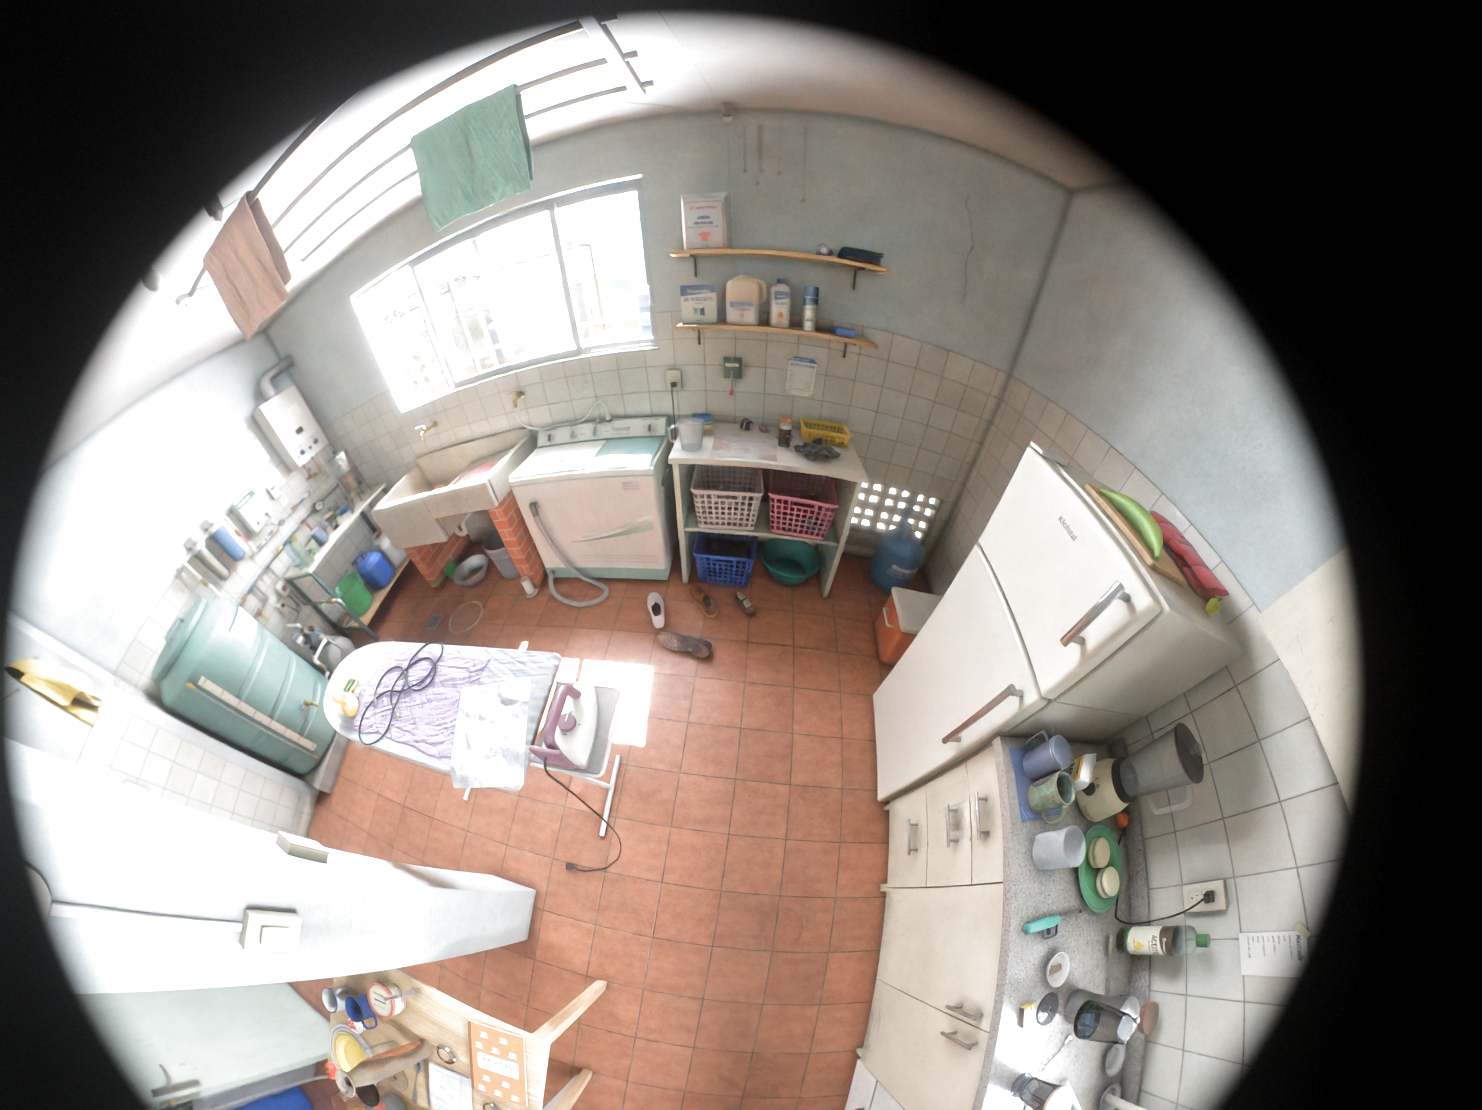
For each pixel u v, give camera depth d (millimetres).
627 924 1334
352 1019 471
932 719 1093
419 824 1554
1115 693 469
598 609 2137
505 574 2316
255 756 1262
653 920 1339
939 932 788
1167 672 348
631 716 1794
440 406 1514
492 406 1566
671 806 1576
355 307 778
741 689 1828
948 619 1018
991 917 595
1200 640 246
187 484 629
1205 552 273
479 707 857
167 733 607
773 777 1608
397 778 1682
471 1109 433
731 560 1955
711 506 1805
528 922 1314
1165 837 374
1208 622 232
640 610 2110
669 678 1882
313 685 1559
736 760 1658
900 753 1317
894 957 983
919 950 852
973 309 702
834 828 1472
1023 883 541
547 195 536
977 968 564
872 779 1560
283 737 1311
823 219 584
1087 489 413
